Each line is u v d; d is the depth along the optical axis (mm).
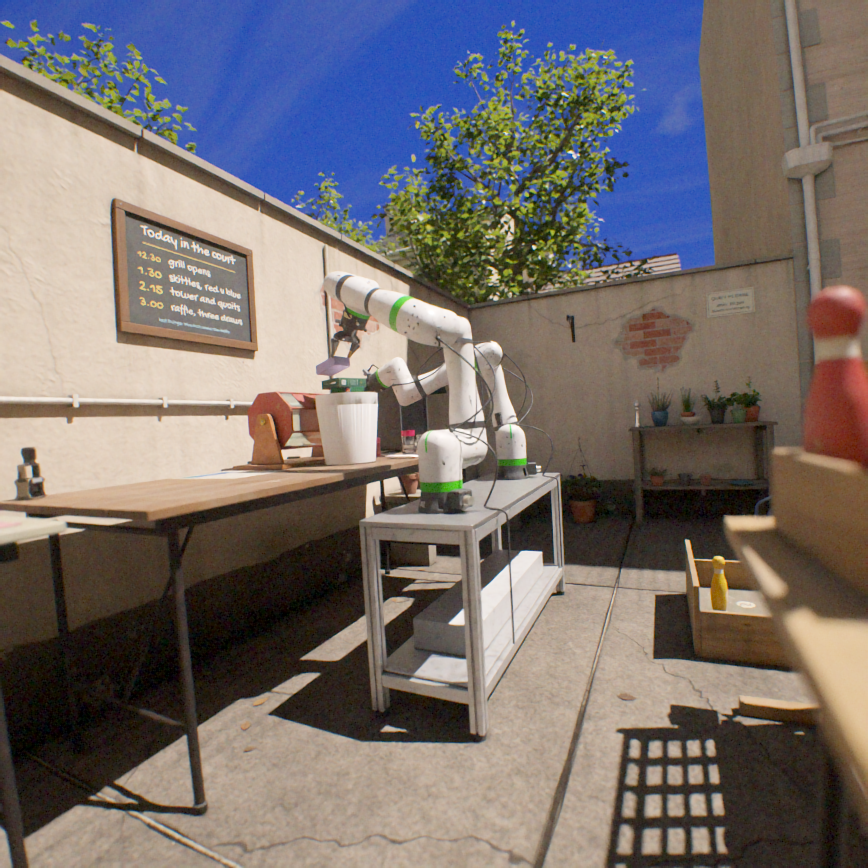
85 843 978
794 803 978
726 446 3783
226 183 2054
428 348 3838
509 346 4518
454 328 1546
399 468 1910
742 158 5075
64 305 1460
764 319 3625
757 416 3510
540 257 5991
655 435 4008
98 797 1122
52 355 1426
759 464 3626
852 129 3263
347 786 1136
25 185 1363
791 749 1145
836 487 345
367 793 1110
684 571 2547
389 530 1367
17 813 794
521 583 1895
